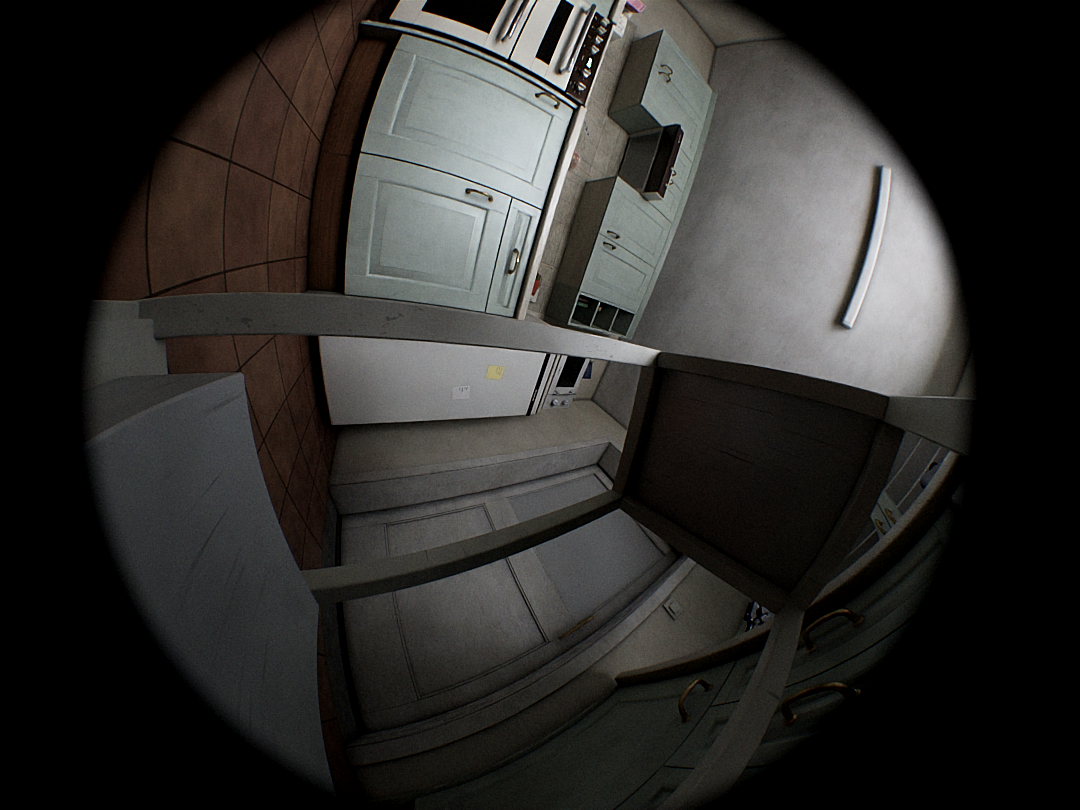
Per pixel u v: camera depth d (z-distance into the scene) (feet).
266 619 0.219
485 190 2.389
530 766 0.801
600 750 0.743
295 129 0.895
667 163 3.409
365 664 1.853
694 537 1.035
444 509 4.377
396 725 1.336
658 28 2.004
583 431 6.745
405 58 1.096
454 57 1.265
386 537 3.525
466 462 4.421
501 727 1.291
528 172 2.455
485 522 4.436
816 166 2.205
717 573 0.855
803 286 3.297
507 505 4.899
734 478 0.917
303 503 2.026
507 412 4.454
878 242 1.626
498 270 3.048
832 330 2.918
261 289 1.239
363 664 1.843
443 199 2.275
